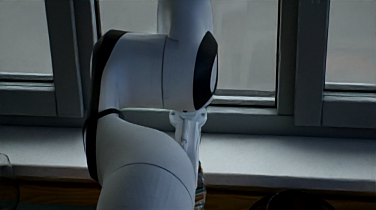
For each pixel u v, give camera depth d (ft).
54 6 5.083
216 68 3.477
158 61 3.258
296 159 5.171
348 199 5.250
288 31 5.046
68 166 5.186
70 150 5.348
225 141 5.388
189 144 3.665
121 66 3.265
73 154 5.303
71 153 5.315
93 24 5.206
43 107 5.459
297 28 5.029
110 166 2.694
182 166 2.672
